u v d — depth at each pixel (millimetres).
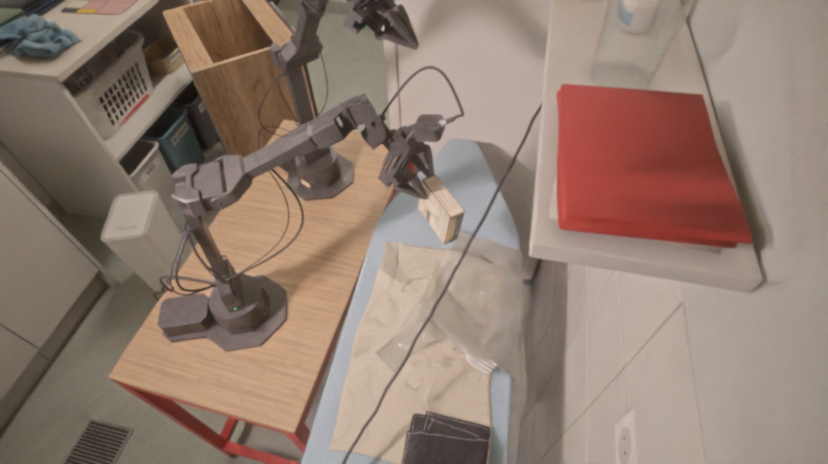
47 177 2175
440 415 870
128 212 1867
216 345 1077
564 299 1256
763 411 366
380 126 792
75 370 1866
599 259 410
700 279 401
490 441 852
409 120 1482
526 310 2010
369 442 854
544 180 462
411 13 1200
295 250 1246
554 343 1294
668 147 446
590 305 966
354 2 790
